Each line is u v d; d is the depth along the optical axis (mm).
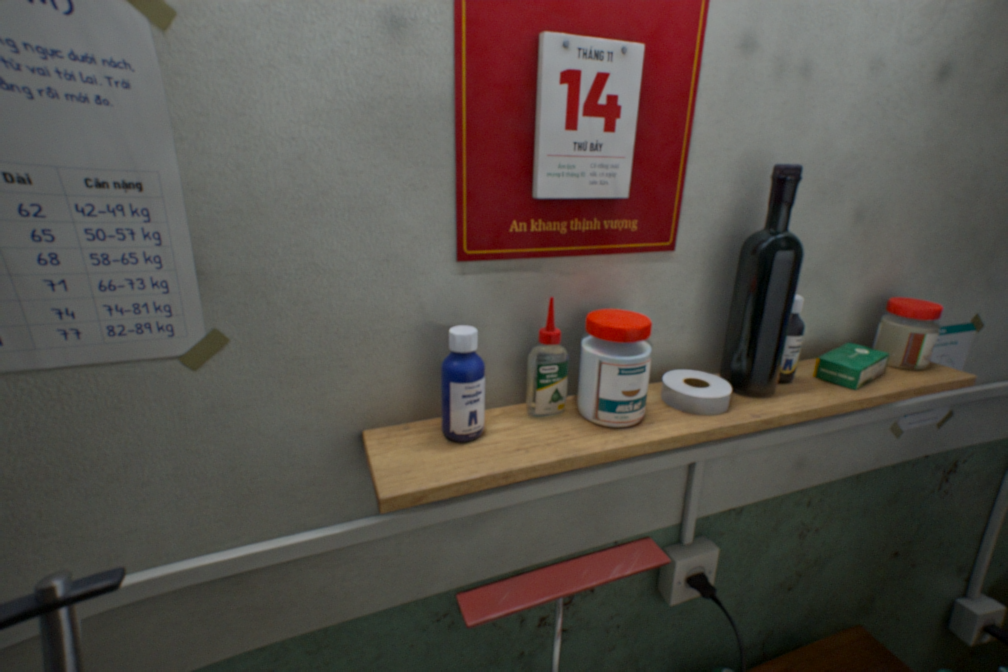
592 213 628
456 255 577
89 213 446
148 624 571
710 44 623
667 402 688
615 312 642
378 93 502
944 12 747
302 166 495
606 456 582
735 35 633
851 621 1188
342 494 613
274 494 581
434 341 600
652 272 692
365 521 627
